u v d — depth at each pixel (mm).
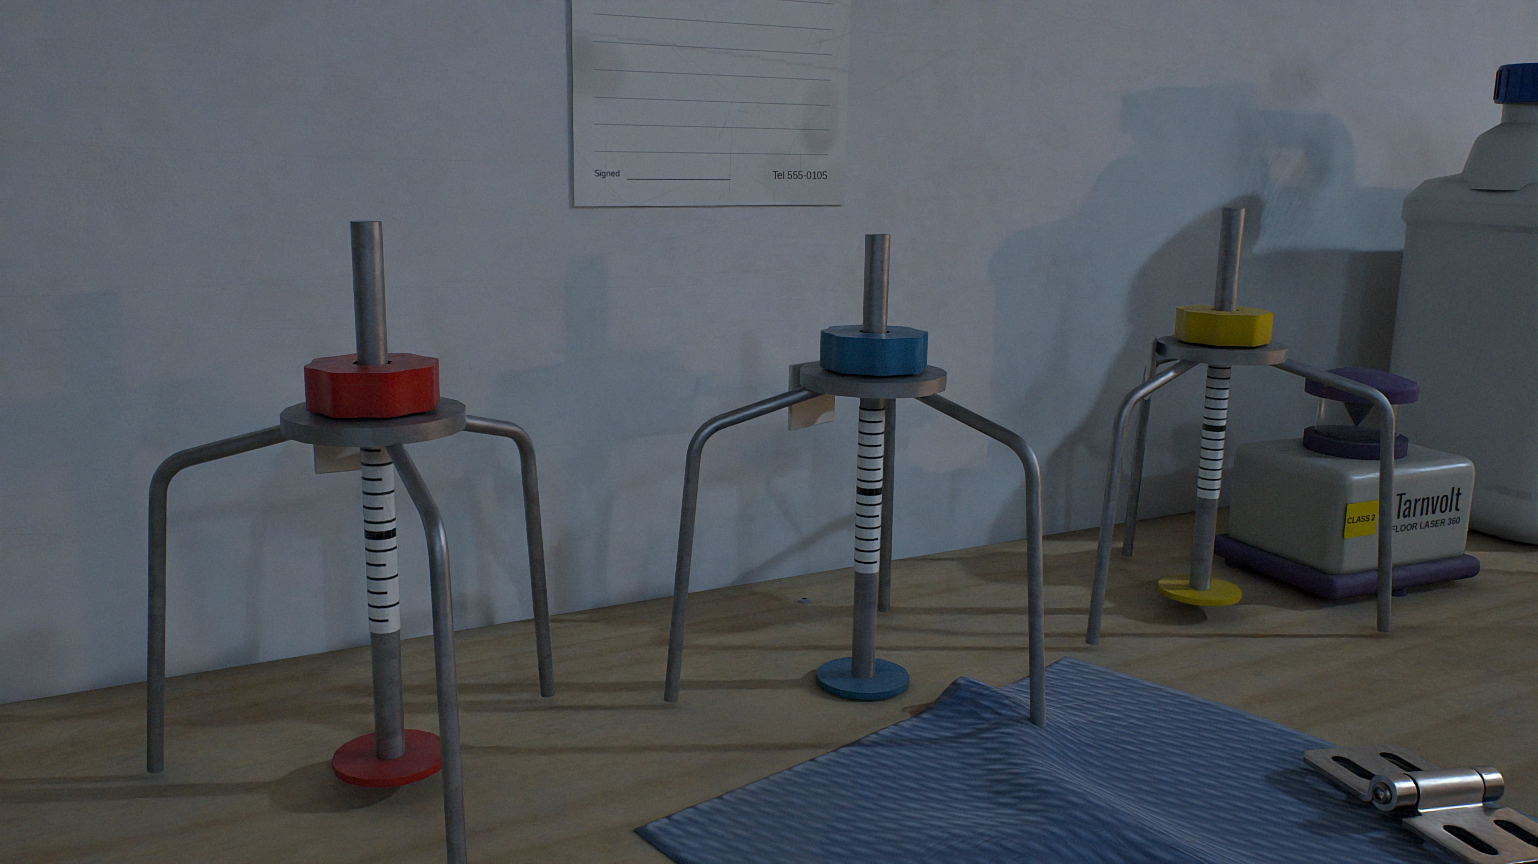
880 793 466
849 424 710
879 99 680
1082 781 467
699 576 683
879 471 541
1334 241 870
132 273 527
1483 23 901
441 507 608
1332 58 836
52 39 499
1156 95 771
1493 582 713
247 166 540
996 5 704
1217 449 637
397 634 456
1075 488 800
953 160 710
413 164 573
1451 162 913
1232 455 862
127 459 540
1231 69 796
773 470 692
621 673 570
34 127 502
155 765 467
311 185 554
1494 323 778
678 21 617
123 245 524
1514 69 769
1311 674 582
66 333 520
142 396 538
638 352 642
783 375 684
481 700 540
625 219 625
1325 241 866
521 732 511
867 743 505
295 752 491
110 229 521
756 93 644
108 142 514
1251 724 528
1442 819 442
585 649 596
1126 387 804
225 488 560
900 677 561
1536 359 758
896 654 597
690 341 654
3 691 534
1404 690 566
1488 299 780
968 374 743
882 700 547
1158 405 821
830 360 526
